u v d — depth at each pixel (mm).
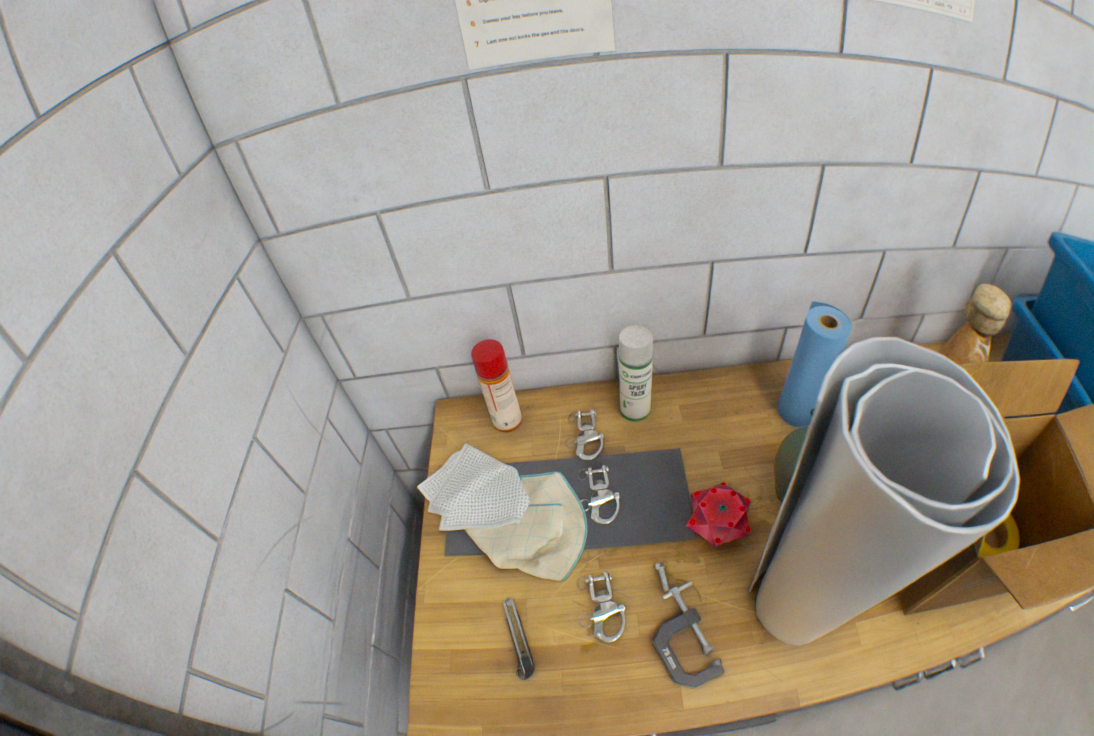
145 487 535
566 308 1018
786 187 812
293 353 964
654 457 1017
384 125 719
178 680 509
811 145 748
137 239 548
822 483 466
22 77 310
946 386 429
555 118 727
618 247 912
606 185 824
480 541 927
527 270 946
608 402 1131
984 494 378
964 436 420
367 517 1220
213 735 532
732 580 827
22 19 274
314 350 1054
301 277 928
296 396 959
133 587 479
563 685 753
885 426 511
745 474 961
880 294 995
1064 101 579
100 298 483
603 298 1001
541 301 1003
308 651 842
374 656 1111
